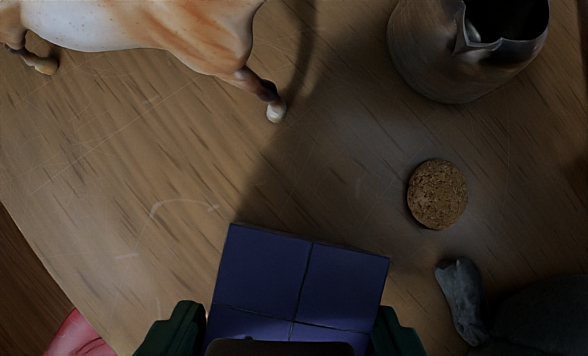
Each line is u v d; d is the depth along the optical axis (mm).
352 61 239
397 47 219
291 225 225
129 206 220
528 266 232
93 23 123
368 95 237
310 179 229
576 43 257
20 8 115
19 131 220
